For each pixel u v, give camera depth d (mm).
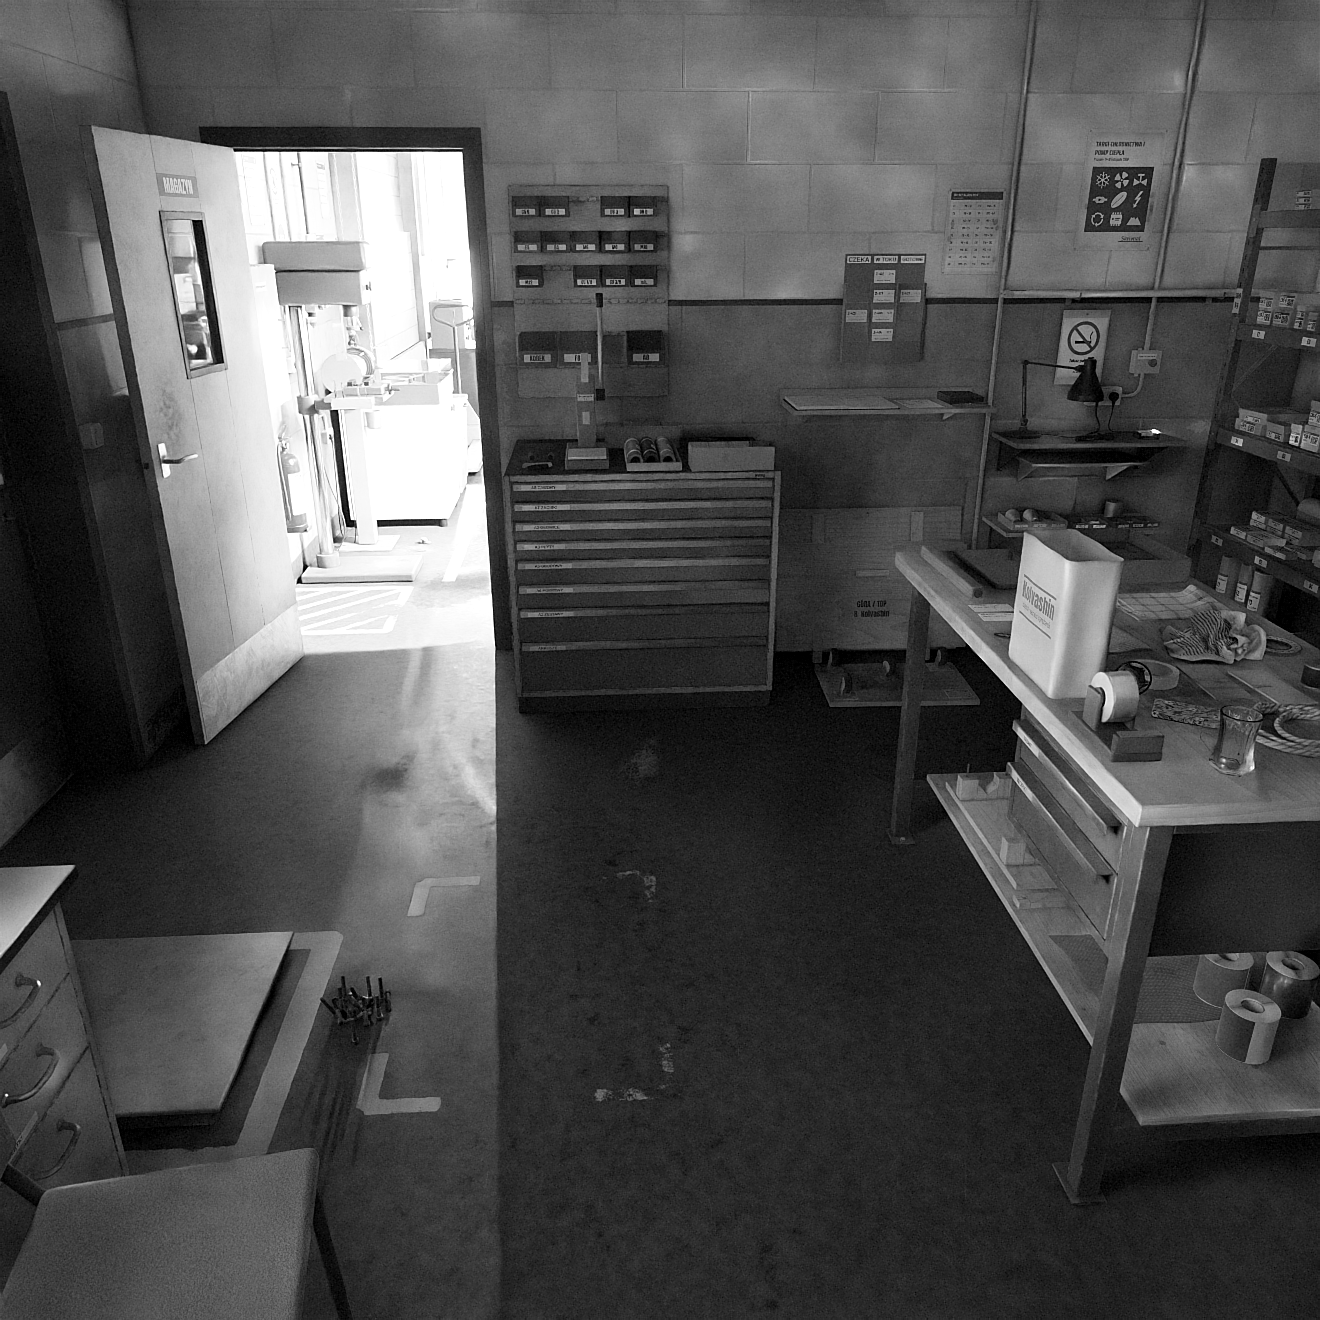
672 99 3986
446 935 2827
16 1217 1658
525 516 3819
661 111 3999
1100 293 4267
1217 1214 2017
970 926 2858
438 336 9454
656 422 4302
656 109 3995
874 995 2600
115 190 3232
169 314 3546
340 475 6729
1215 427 4244
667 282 4219
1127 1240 1966
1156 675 2166
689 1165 2127
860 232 4206
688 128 4026
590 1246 1957
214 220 3814
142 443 3460
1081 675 2041
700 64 3948
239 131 3930
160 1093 2210
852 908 2936
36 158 3122
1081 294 4242
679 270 4215
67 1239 1419
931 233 4224
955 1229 1988
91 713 3603
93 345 3447
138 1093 2210
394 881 3064
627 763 3744
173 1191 1490
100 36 3555
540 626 3981
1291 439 3880
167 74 3850
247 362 4092
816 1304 1850
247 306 4078
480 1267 1918
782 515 4597
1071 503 4686
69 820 3388
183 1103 2184
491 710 4165
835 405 4159
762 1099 2288
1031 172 4163
